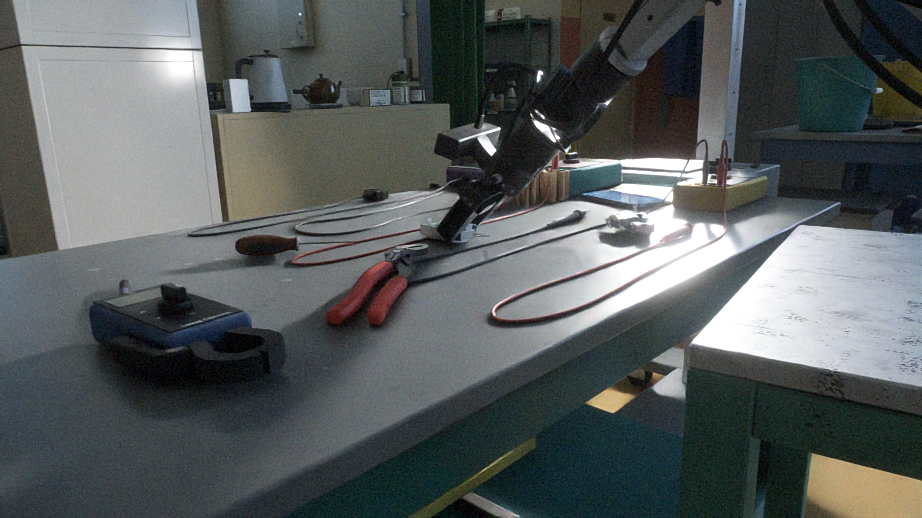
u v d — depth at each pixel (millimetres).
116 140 2136
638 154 6828
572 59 5733
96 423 404
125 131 2152
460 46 4323
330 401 425
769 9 5251
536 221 983
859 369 364
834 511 1463
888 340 403
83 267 780
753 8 5330
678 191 1044
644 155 6784
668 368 1934
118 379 466
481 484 1188
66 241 2072
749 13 5357
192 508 318
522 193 1143
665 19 630
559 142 758
